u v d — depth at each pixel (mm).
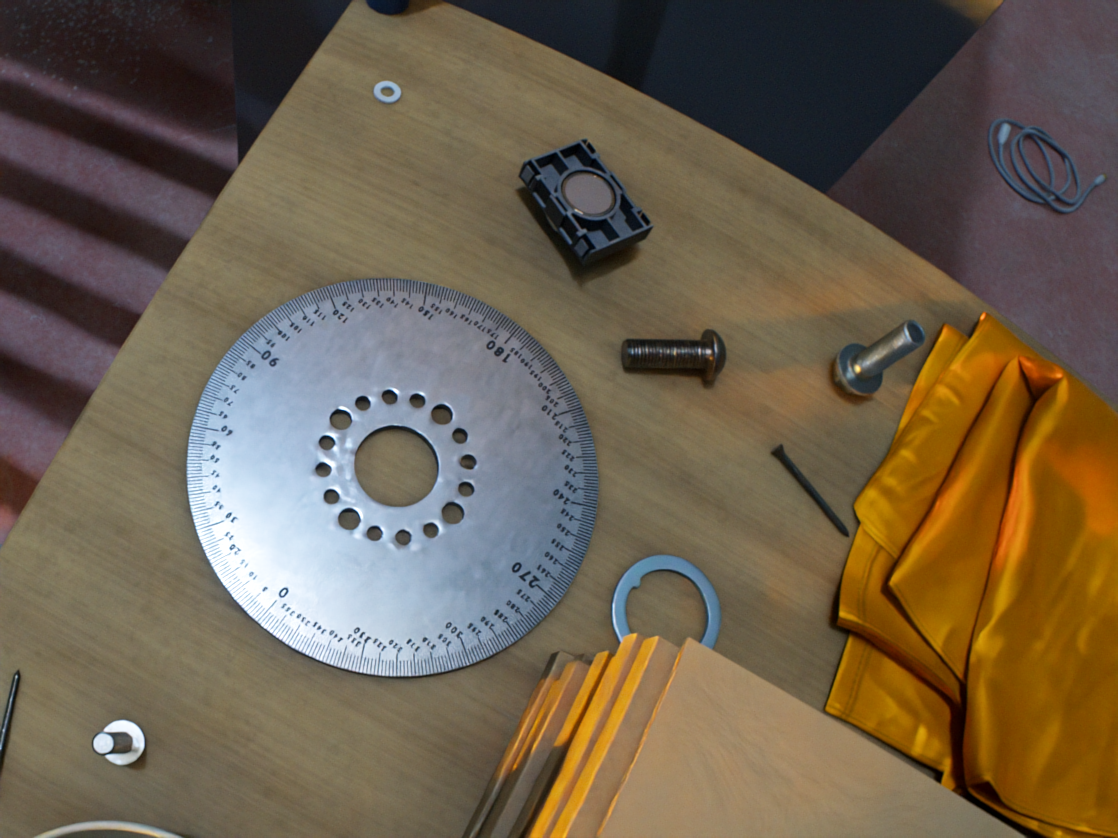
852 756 231
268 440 349
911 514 335
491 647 333
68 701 338
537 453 345
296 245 368
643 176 372
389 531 341
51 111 1108
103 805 331
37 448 1026
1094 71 1117
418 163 374
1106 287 1039
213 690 338
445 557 339
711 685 236
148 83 1111
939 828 226
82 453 355
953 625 322
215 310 364
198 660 340
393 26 389
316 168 375
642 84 520
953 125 1089
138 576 346
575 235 345
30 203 1083
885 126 435
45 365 1044
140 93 1109
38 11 1141
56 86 1115
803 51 425
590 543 344
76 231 1074
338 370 353
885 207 1063
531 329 360
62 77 1118
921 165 1075
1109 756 302
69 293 1059
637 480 347
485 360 352
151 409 357
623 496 346
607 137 376
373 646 334
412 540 340
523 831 275
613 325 359
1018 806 301
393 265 366
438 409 354
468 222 369
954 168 1075
